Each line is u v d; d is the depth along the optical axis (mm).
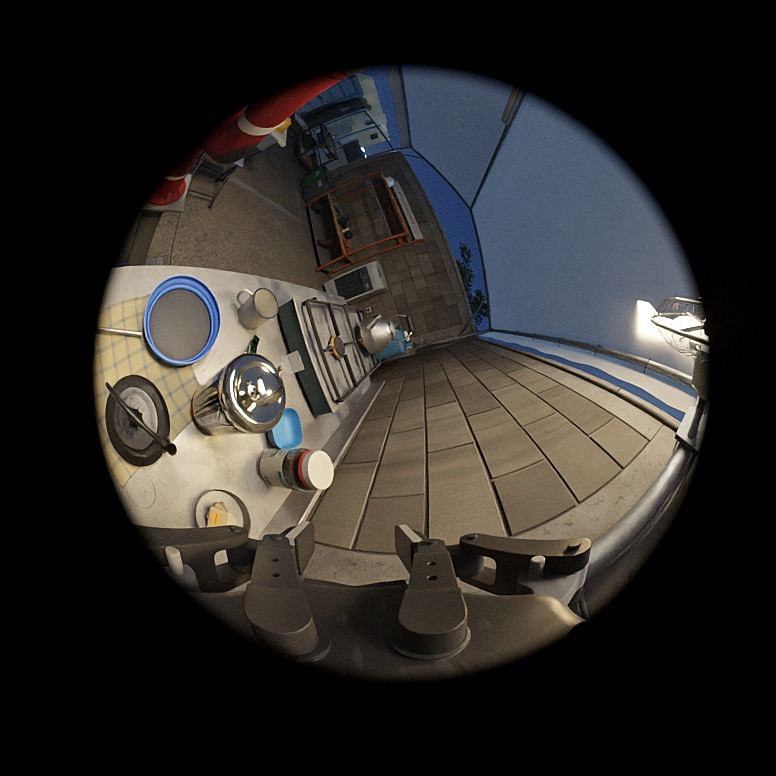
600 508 147
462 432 705
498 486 392
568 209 462
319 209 2151
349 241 2558
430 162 1770
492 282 2259
